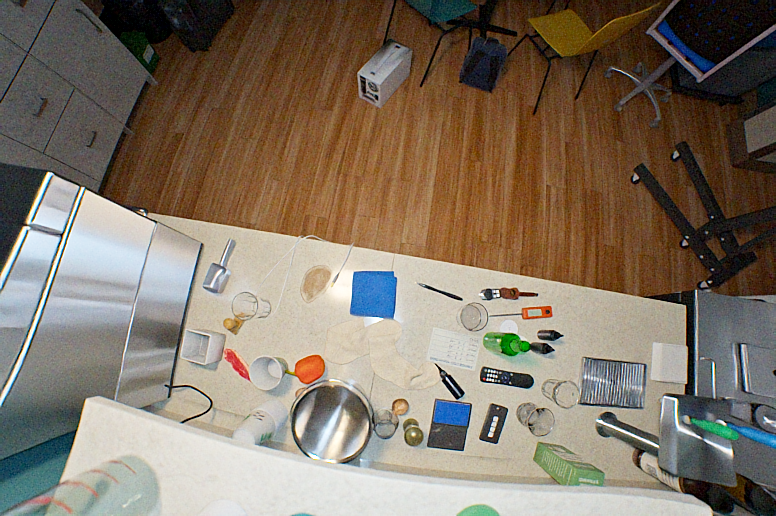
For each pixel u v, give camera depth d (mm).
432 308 894
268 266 906
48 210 411
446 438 821
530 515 350
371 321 883
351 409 831
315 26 2144
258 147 1924
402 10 2197
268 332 869
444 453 815
